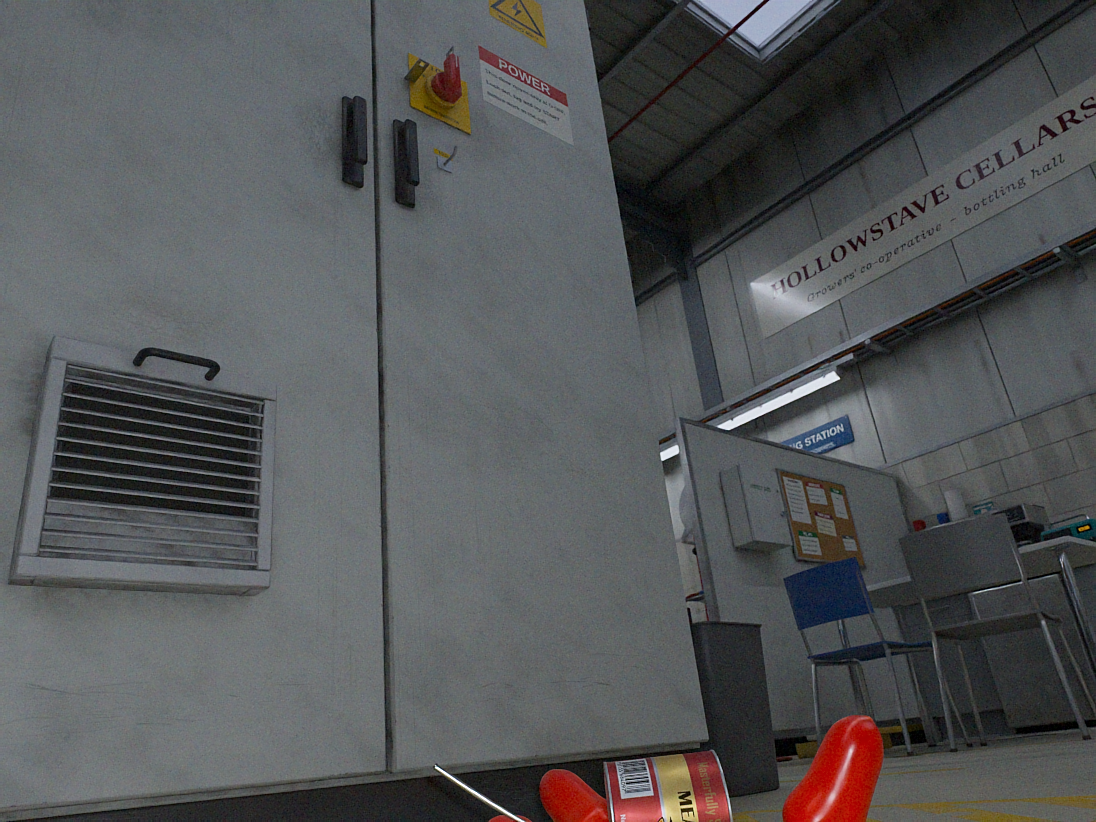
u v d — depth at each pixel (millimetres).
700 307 8233
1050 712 4685
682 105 7525
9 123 985
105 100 1080
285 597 982
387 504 1126
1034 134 5960
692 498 4588
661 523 1476
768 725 1846
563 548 1300
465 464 1237
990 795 1086
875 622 3423
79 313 953
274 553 994
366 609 1044
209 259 1089
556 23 1913
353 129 1311
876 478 6093
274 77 1286
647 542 1433
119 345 969
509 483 1279
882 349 6457
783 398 6807
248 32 1287
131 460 891
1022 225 5916
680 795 683
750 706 1821
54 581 812
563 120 1773
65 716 797
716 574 4462
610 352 1570
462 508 1202
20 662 791
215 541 920
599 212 1728
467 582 1158
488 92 1636
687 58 7023
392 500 1130
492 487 1254
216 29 1247
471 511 1211
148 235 1046
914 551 3212
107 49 1111
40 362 905
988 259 6064
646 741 1259
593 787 1217
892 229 6721
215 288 1079
